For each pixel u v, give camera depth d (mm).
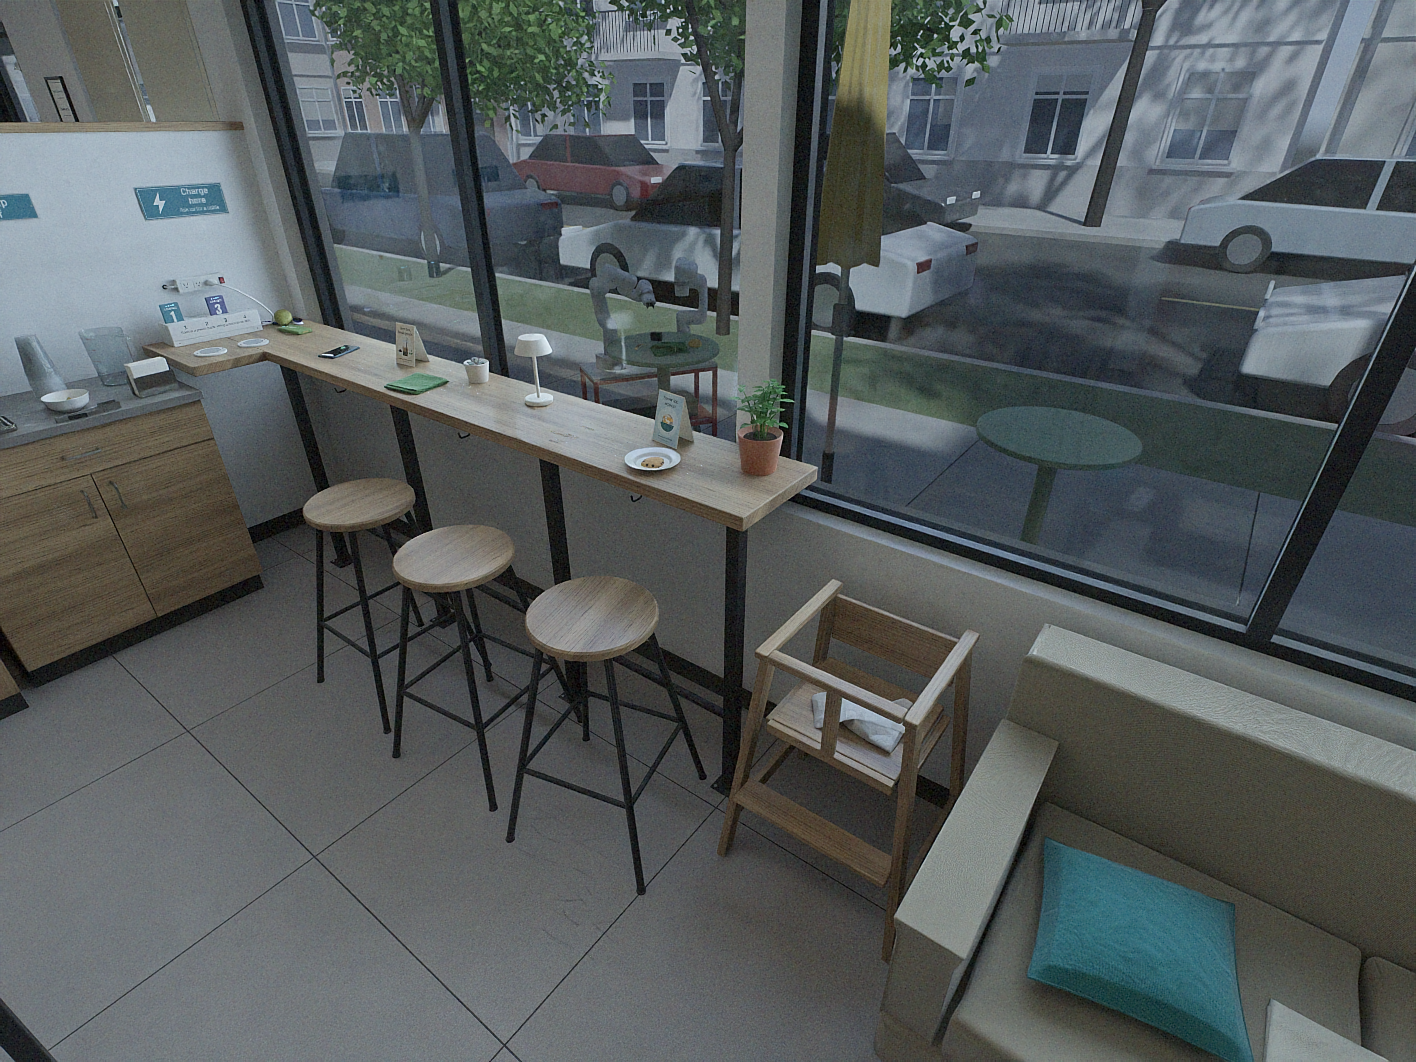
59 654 2589
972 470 4254
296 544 3484
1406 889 1311
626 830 2110
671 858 2032
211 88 2997
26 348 2631
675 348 3743
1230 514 3804
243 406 3272
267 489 3468
